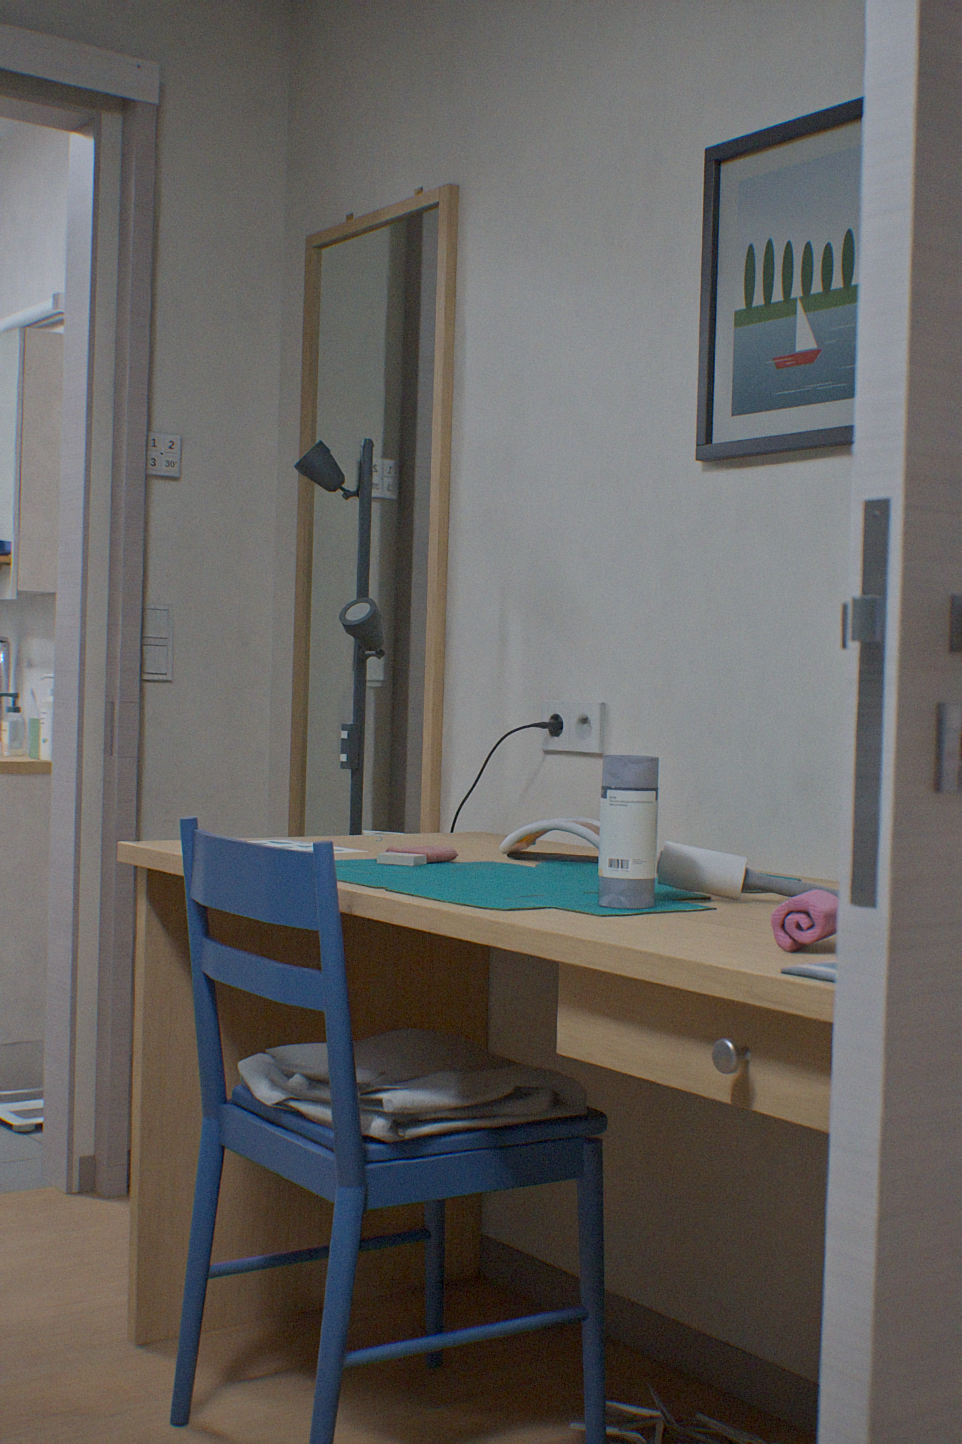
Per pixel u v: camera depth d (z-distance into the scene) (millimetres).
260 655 3656
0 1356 2599
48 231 4681
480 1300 2911
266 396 3644
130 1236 2677
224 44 3561
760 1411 2486
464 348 3128
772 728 2505
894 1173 1016
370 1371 2592
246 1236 2768
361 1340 2715
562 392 2901
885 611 1011
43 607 4664
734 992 1595
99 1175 3448
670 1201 2662
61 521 3501
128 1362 2595
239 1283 2763
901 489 1004
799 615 2466
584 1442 2366
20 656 4790
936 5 1006
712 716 2604
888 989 1008
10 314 4891
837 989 1037
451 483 3154
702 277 2599
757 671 2531
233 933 2738
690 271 2656
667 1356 2648
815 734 2438
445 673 3161
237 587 3619
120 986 3424
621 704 2771
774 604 2505
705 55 2635
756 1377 2497
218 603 3595
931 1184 1036
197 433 3555
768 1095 1607
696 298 2644
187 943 2692
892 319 1011
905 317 1003
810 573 2450
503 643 3022
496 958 3025
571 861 2535
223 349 3583
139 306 3401
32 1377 2525
